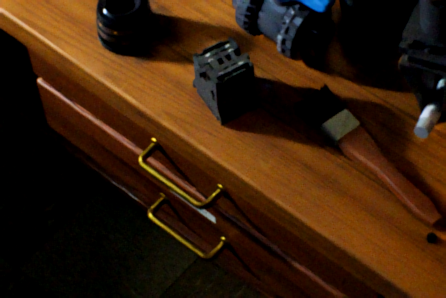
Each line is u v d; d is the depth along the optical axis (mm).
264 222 1220
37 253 1983
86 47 1225
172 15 1246
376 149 1118
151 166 1259
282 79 1190
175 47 1220
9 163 2094
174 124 1162
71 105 1381
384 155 1115
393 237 1076
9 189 2061
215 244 1357
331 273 1191
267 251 1266
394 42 1212
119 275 1952
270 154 1136
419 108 1142
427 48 1072
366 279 1083
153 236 1993
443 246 1069
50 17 1252
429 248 1068
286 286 1295
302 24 1147
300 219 1095
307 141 1144
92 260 1970
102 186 2057
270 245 1258
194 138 1151
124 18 1185
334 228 1085
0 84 1922
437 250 1066
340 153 1134
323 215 1094
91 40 1231
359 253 1068
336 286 1204
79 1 1264
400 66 1098
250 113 1166
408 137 1141
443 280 1048
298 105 1153
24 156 2101
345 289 1193
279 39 1162
